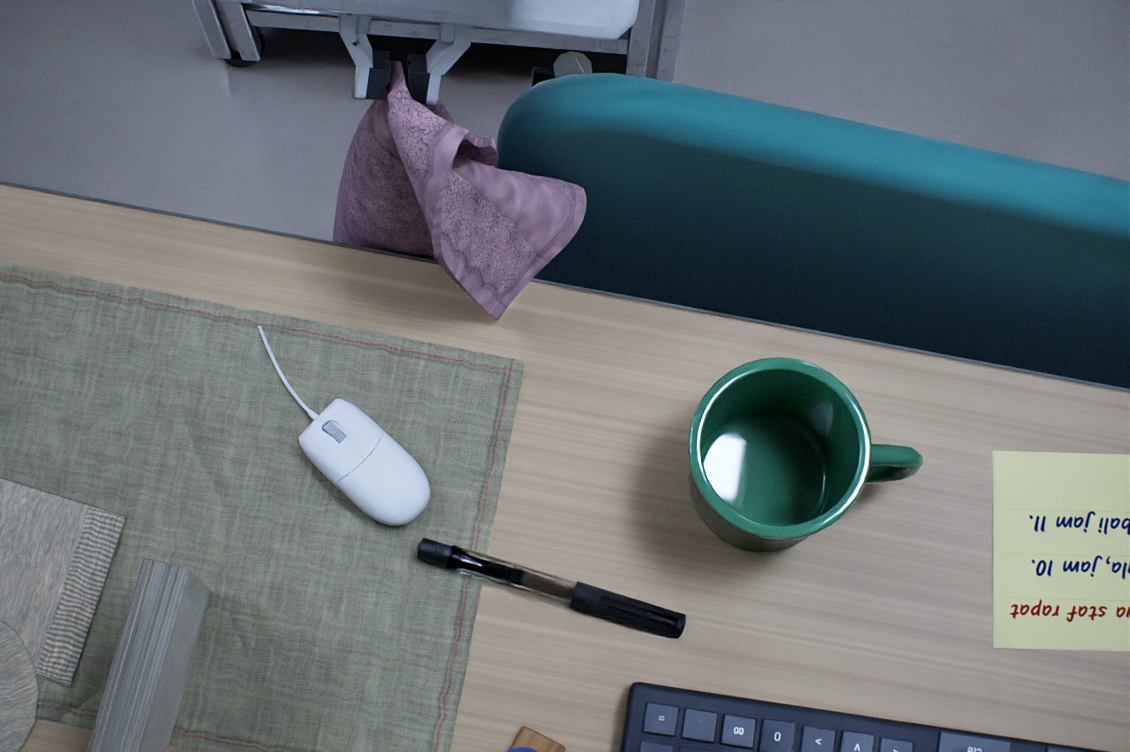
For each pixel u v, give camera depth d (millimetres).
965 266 1226
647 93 1166
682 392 1218
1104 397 1217
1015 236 1182
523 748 1120
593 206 1257
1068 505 1205
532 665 1190
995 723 1184
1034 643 1191
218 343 1222
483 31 1910
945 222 1185
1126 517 1204
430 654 1190
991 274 1228
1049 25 2049
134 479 1208
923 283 1256
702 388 1218
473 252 1161
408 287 1229
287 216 2014
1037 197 1156
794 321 1339
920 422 1215
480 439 1212
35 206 1238
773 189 1193
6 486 1205
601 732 1183
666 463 1210
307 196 2018
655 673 1189
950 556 1201
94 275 1230
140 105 2034
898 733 1161
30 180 2021
